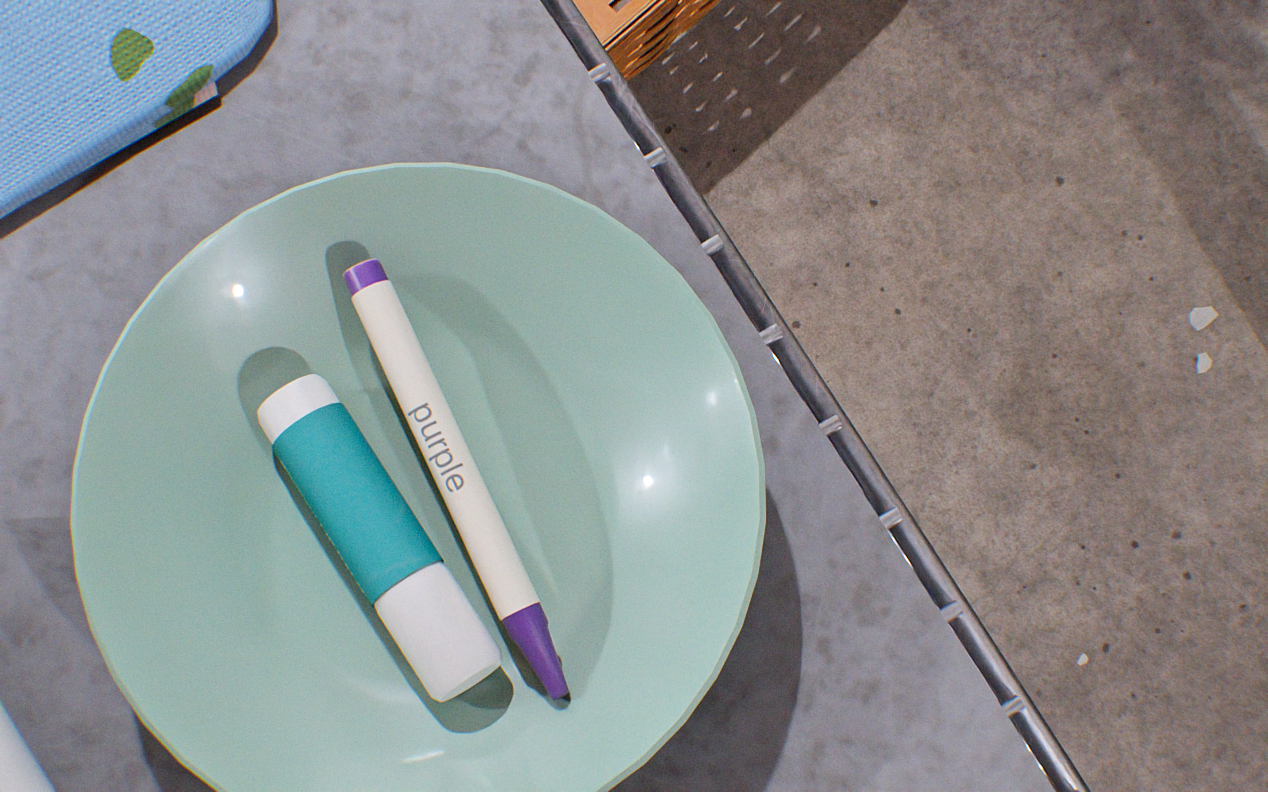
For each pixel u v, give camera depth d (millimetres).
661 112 1316
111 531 395
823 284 1290
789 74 1321
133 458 400
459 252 413
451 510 398
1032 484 1261
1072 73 1322
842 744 405
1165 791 1219
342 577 409
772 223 1299
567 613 407
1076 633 1241
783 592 412
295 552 410
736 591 389
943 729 406
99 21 433
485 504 397
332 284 414
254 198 431
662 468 406
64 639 410
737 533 393
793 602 412
